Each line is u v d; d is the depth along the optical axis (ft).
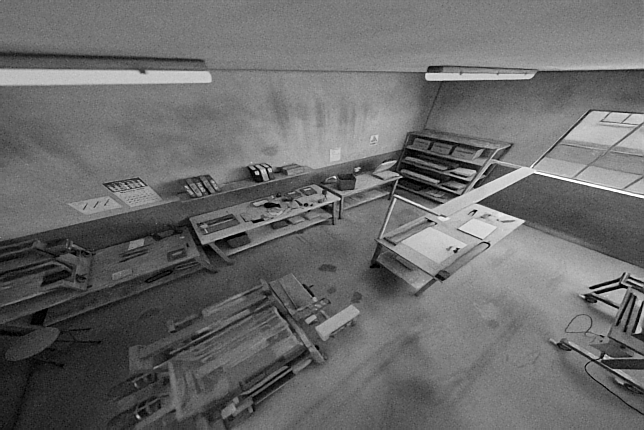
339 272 9.614
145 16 0.780
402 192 16.239
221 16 0.780
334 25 0.918
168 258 7.660
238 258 10.355
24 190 5.833
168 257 7.712
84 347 6.956
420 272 8.891
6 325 6.062
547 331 7.390
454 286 8.973
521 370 6.410
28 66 2.089
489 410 5.643
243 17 0.793
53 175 5.931
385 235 8.369
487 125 11.251
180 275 8.824
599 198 9.604
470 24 0.901
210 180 7.824
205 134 7.253
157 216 8.452
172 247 8.235
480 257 10.409
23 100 4.764
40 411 5.627
